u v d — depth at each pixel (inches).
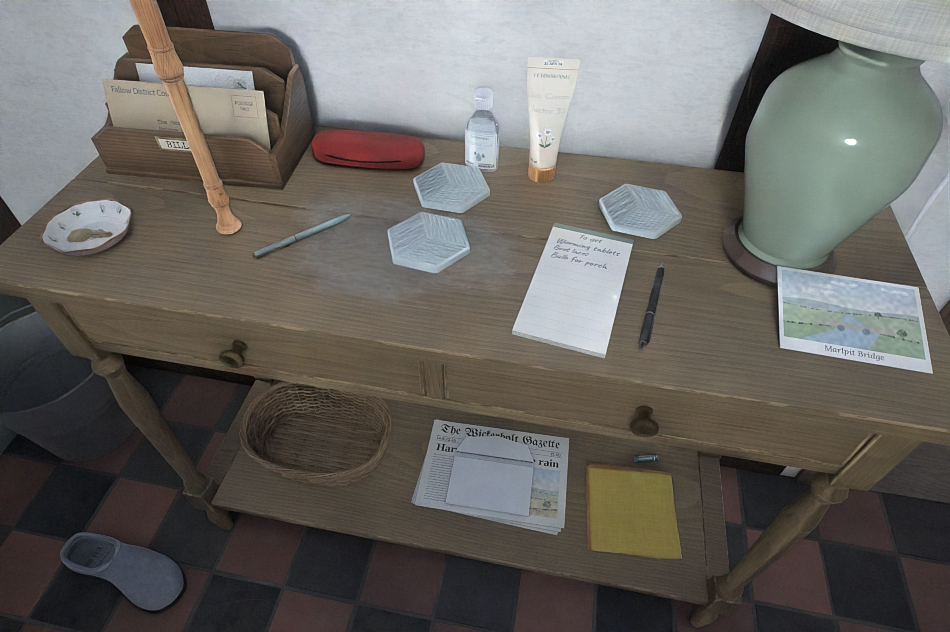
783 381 23.78
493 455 48.78
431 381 28.49
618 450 50.28
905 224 34.49
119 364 34.66
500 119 34.56
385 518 46.21
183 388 62.04
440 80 33.51
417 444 50.57
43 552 50.64
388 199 31.62
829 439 25.81
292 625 46.92
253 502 47.03
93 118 40.33
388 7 31.09
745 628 46.94
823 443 26.09
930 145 21.54
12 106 40.93
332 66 34.15
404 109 35.28
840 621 47.32
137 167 32.55
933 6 15.79
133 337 30.71
